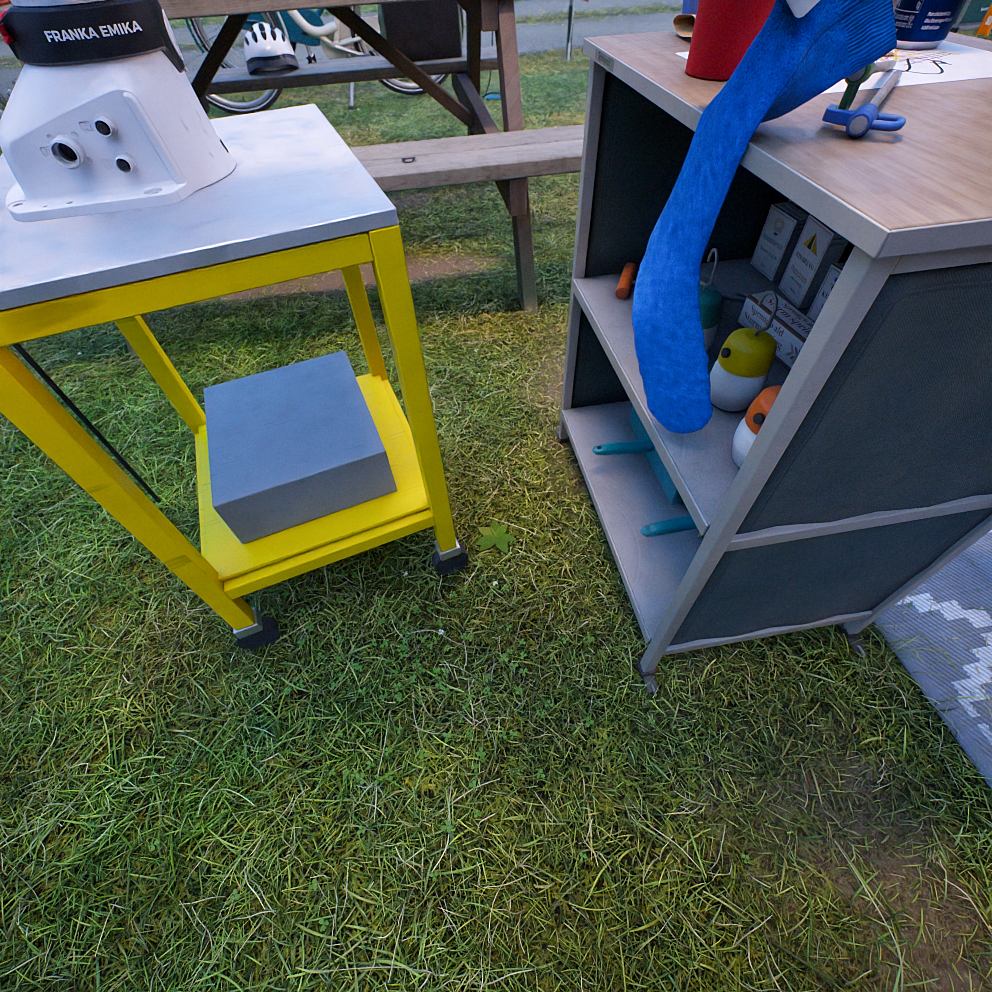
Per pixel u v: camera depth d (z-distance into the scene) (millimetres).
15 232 464
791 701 812
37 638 930
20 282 399
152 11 444
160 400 1346
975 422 451
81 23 413
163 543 639
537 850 700
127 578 1013
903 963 612
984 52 517
